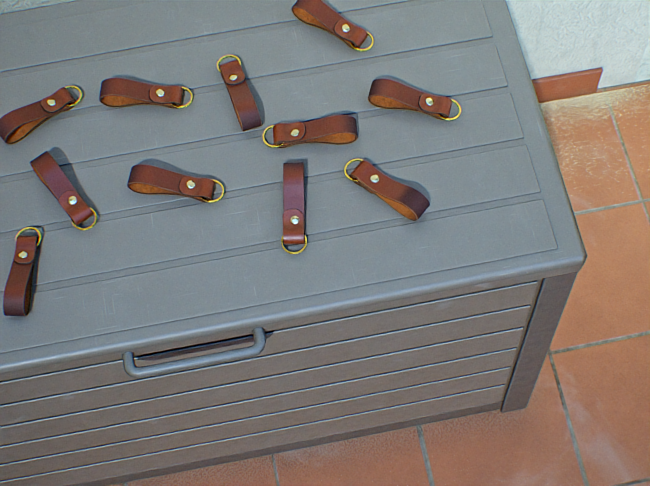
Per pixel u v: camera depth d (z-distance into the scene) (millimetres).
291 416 1849
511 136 1609
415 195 1537
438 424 2026
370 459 2002
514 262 1533
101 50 1675
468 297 1582
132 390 1635
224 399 1731
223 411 1773
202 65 1663
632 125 2271
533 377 1904
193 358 1497
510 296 1607
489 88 1642
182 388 1663
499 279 1533
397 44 1674
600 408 2034
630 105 2290
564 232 1550
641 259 2152
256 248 1545
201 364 1497
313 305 1511
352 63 1664
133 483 1988
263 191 1580
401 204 1564
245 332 1519
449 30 1683
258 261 1535
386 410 1911
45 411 1641
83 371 1548
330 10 1671
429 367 1780
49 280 1526
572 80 2246
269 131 1619
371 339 1642
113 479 1962
